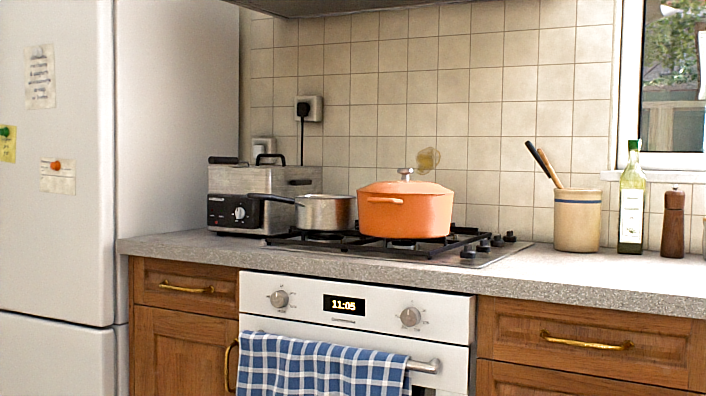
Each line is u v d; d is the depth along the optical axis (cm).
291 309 167.3
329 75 229.6
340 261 160.5
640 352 134.9
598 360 138.3
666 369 132.4
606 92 189.1
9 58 206.0
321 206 177.5
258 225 196.4
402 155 218.7
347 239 196.0
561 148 195.5
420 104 214.9
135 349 198.4
